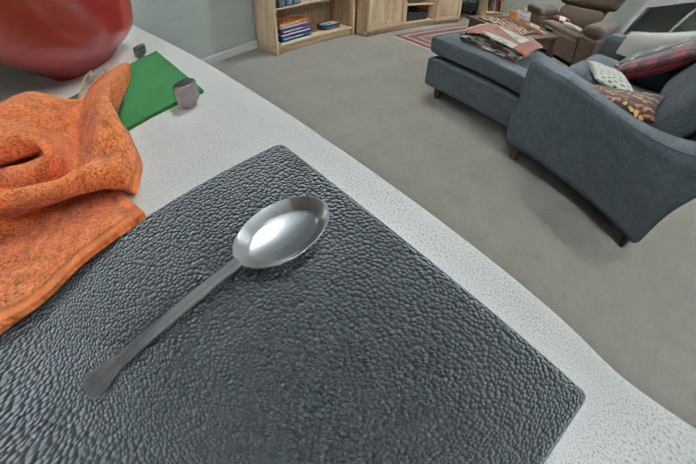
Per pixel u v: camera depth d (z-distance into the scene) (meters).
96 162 0.162
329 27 2.442
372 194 0.190
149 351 0.124
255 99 0.254
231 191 0.183
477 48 1.490
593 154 1.128
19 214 0.149
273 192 0.183
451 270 0.161
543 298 1.111
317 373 0.124
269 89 1.952
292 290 0.147
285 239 0.162
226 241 0.162
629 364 0.890
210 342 0.130
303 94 1.906
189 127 0.232
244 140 0.220
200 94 0.263
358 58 2.252
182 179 0.197
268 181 0.188
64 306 0.131
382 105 1.839
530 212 1.370
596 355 0.126
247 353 0.128
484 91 1.564
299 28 2.231
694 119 0.824
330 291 0.147
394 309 0.142
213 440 0.102
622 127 0.921
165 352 0.125
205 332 0.133
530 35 1.918
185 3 1.667
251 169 0.194
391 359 0.128
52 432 0.095
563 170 1.314
